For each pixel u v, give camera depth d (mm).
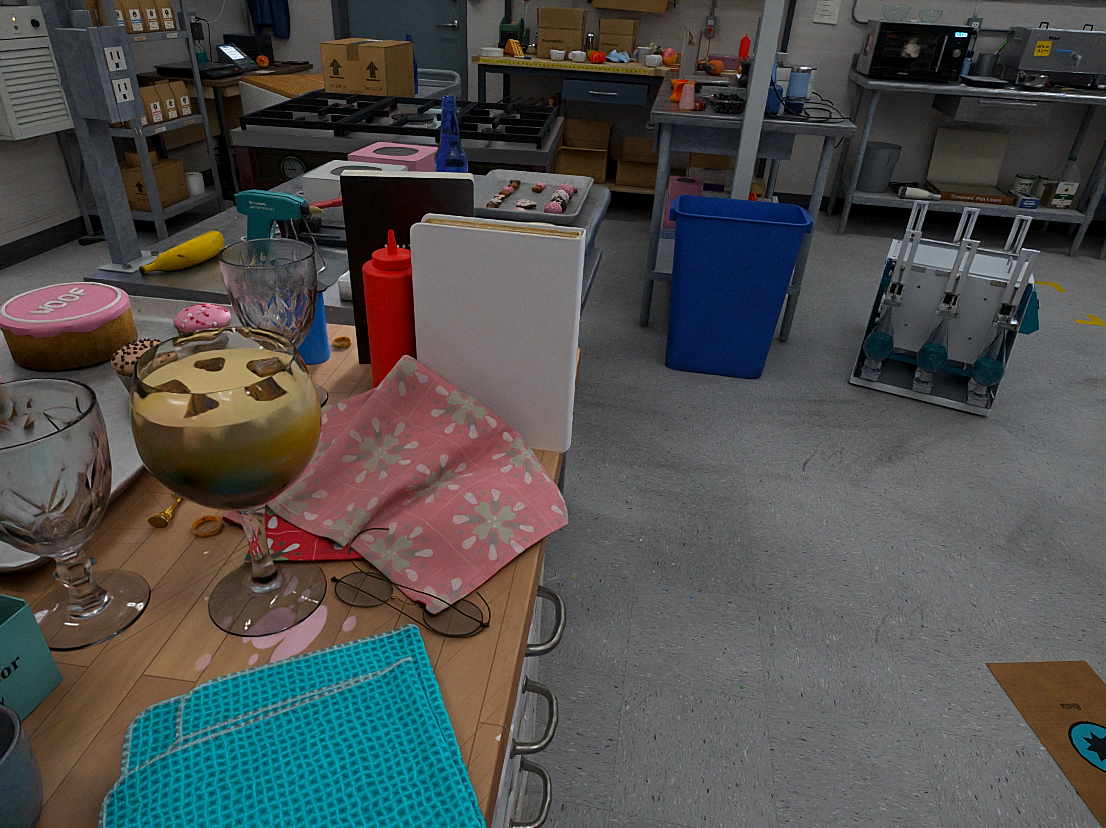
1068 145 4582
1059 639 1730
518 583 535
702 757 1422
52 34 939
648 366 2869
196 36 4450
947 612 1789
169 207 3909
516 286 608
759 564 1908
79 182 3810
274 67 4639
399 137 2054
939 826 1325
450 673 463
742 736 1466
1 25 3071
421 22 4989
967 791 1386
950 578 1895
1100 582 1908
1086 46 3983
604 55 4153
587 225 1400
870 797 1367
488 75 4986
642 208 4889
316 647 476
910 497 2195
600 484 2180
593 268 1373
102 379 762
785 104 2803
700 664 1617
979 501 2193
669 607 1761
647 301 3136
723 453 2356
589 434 2418
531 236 584
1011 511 2157
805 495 2179
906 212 4950
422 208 734
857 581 1869
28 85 3241
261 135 2024
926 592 1846
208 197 4156
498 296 616
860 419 2586
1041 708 1556
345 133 2069
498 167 2009
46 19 931
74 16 931
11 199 3444
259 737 407
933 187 4547
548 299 609
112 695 438
